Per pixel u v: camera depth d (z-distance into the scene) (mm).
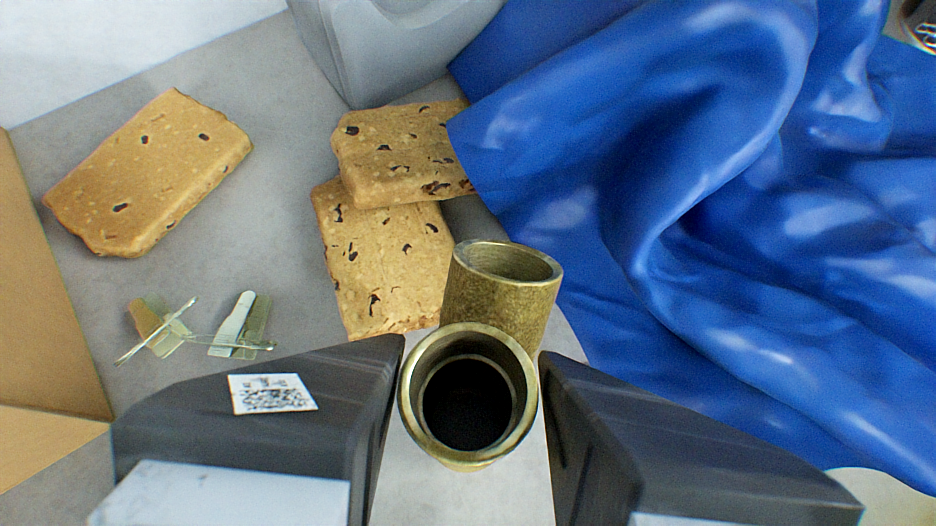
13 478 149
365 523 76
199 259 186
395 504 151
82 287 181
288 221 193
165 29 219
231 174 202
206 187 190
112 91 220
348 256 175
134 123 198
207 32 231
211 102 218
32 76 203
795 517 55
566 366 101
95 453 157
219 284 182
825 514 55
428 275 172
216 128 197
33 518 150
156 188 185
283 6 242
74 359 160
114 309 178
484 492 153
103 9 199
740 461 61
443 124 191
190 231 191
